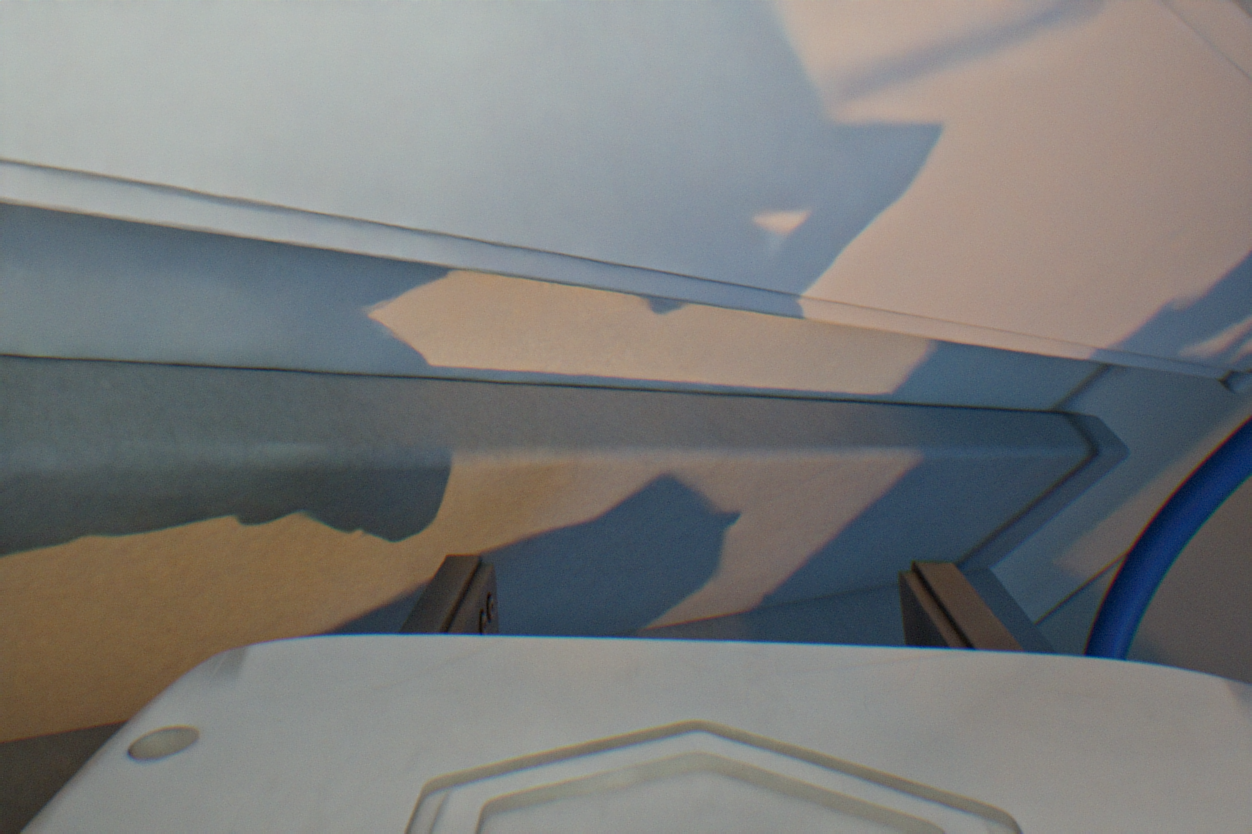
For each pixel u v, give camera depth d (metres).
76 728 0.198
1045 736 0.082
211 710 0.094
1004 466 0.360
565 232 0.144
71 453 0.148
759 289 0.186
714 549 0.286
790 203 0.165
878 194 0.175
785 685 0.091
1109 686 0.090
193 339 0.176
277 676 0.099
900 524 0.350
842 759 0.079
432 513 0.202
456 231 0.133
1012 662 0.095
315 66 0.107
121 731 0.094
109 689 0.191
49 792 0.187
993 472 0.359
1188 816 0.071
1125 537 0.685
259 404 0.175
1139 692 0.089
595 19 0.120
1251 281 0.307
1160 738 0.081
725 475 0.255
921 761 0.078
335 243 0.130
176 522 0.167
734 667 0.095
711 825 0.073
